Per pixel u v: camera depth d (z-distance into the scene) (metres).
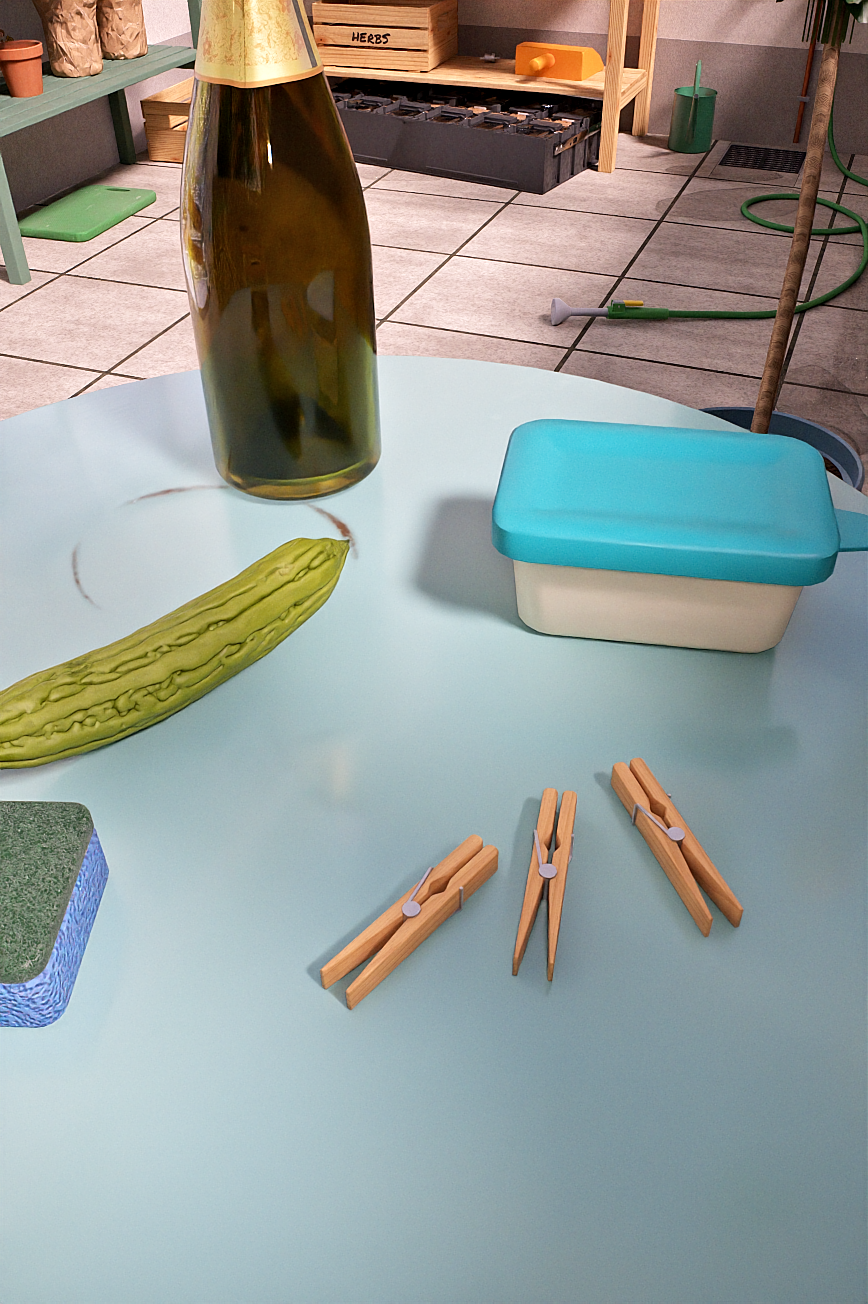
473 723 0.423
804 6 3.303
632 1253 0.273
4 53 2.654
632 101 3.657
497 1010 0.327
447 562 0.506
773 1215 0.280
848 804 0.389
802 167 3.387
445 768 0.405
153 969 0.339
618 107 3.236
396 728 0.421
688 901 0.351
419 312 2.521
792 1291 0.266
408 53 3.446
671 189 3.216
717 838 0.378
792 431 1.443
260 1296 0.267
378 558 0.509
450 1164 0.292
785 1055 0.315
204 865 0.371
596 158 3.436
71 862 0.331
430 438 0.598
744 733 0.418
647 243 2.862
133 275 2.730
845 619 0.472
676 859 0.357
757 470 0.455
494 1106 0.304
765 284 2.637
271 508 0.544
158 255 2.837
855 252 2.805
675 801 0.391
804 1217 0.280
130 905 0.358
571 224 2.981
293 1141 0.297
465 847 0.362
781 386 2.214
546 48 3.348
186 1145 0.296
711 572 0.413
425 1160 0.293
